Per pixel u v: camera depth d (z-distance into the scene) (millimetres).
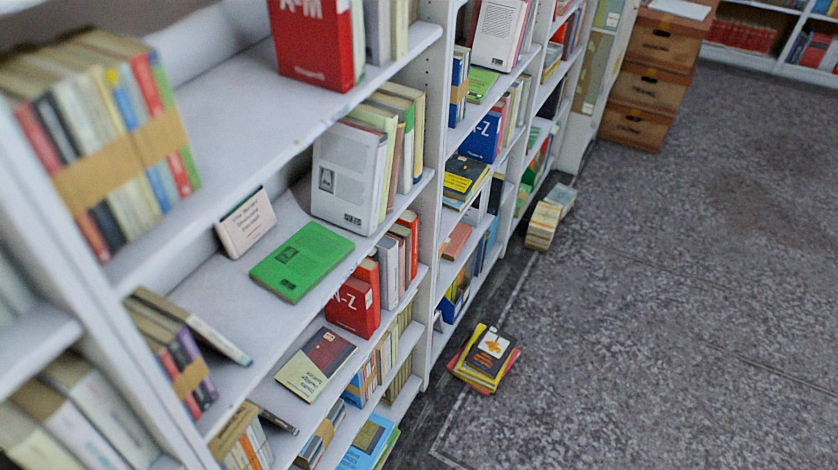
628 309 2310
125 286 544
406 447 1848
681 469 1812
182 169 612
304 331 1331
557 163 3004
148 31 753
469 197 1650
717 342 2195
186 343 708
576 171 2975
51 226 438
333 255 1026
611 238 2630
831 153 3217
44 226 433
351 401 1484
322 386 1205
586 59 2555
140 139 546
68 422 586
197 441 746
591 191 2893
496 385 1977
